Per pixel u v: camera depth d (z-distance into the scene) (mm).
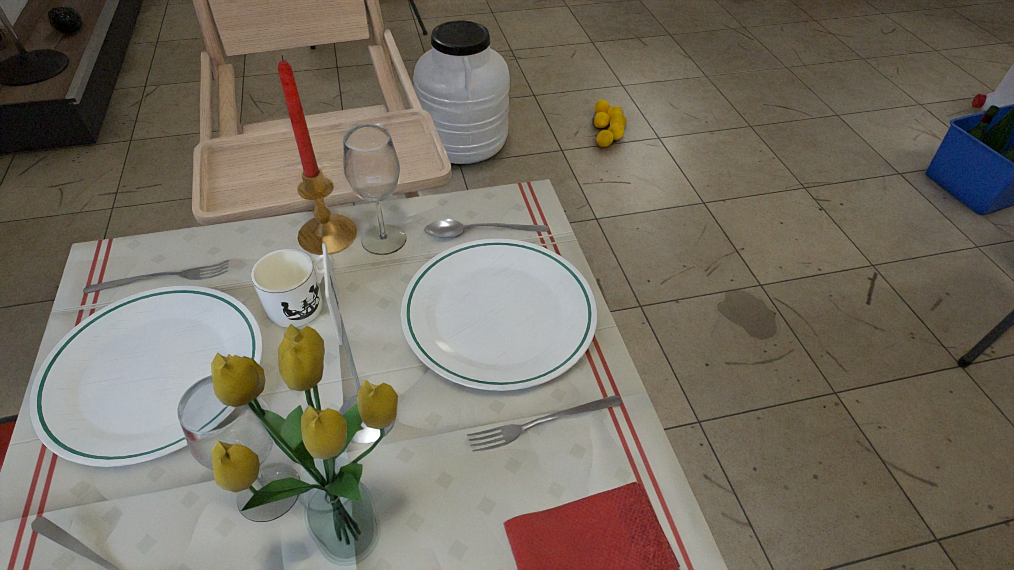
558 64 2814
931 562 1377
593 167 2309
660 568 646
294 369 424
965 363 1715
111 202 2127
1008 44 3029
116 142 2359
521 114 2536
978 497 1479
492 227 993
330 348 828
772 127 2508
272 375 798
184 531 664
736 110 2590
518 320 855
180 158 2298
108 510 678
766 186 2253
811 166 2339
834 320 1837
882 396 1664
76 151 2314
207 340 823
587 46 2932
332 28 1360
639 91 2672
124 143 2353
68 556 645
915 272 1976
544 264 916
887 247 2051
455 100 2068
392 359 818
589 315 847
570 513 682
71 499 685
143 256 935
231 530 666
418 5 3190
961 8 3290
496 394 786
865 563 1372
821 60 2885
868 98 2670
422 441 740
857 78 2781
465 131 2158
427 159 1120
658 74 2772
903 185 2272
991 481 1507
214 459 433
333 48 2872
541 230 986
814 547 1394
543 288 896
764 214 2150
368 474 711
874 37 3049
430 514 682
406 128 1183
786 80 2757
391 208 1019
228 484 431
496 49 2896
